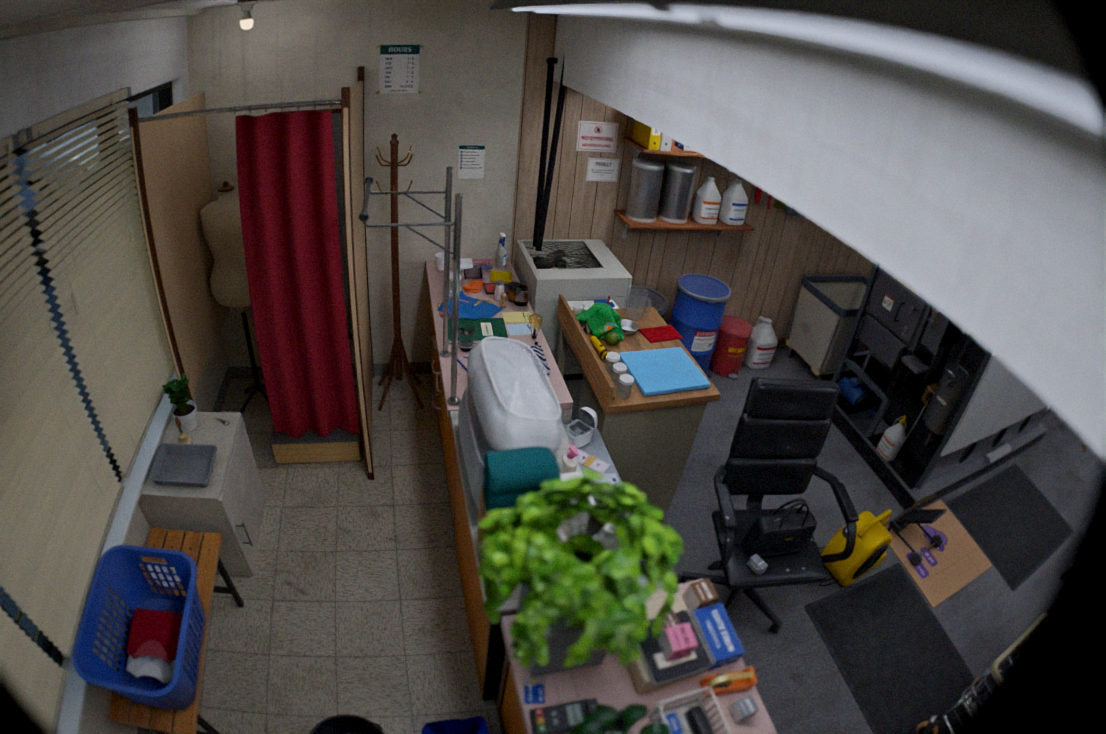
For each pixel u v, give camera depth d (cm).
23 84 115.3
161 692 109.6
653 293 374.2
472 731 161.5
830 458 321.2
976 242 66.8
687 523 278.2
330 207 221.3
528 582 104.3
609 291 315.0
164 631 143.1
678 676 112.6
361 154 293.1
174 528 204.7
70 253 155.8
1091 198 42.2
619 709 115.0
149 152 206.4
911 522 241.5
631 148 337.4
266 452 305.5
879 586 224.0
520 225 349.7
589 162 337.0
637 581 102.4
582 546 119.1
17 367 118.5
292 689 178.9
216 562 187.0
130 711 118.7
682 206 336.2
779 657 197.5
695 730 106.1
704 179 356.0
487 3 281.2
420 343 377.6
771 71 119.8
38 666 91.2
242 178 211.3
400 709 178.9
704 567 250.7
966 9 22.1
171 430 229.1
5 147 107.2
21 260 121.7
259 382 335.1
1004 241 60.6
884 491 289.3
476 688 191.4
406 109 302.9
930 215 77.1
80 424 153.3
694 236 375.7
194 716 124.9
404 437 330.5
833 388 207.4
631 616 96.1
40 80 124.8
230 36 261.5
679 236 373.6
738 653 122.3
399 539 261.8
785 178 120.1
